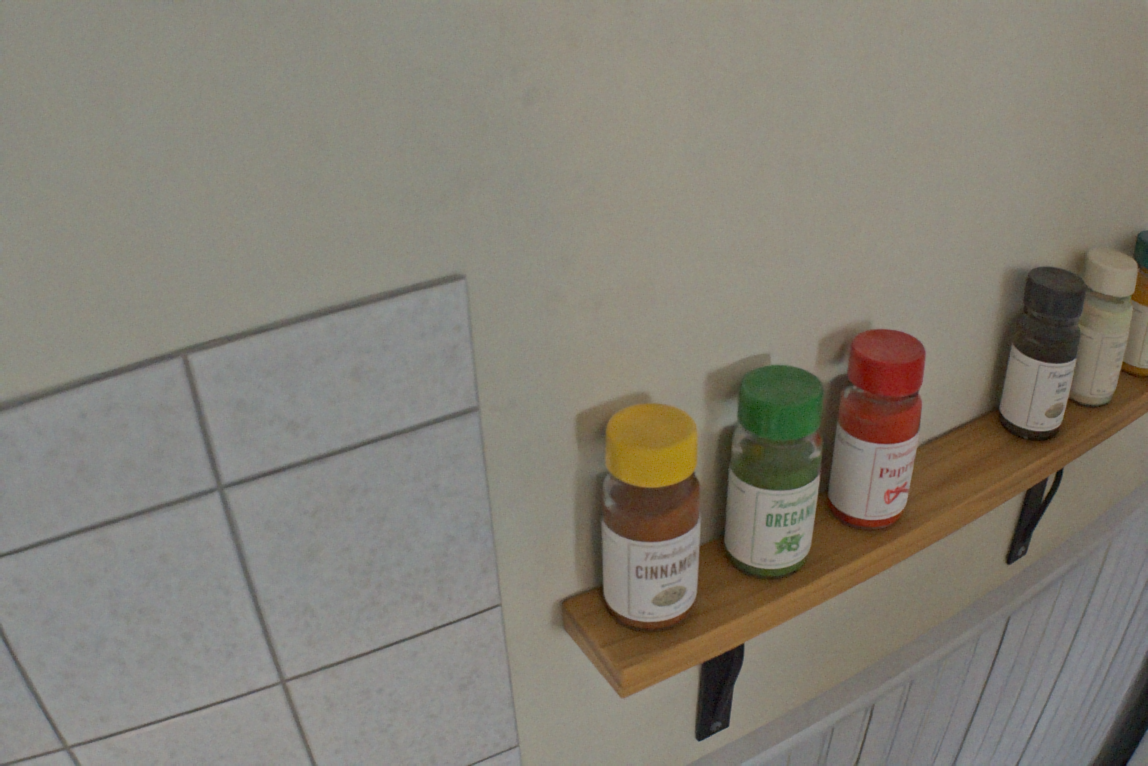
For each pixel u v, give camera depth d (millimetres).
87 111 274
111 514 332
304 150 317
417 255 355
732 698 579
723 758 603
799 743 622
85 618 344
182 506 346
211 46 286
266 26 292
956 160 475
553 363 407
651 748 571
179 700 382
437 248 358
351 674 421
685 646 438
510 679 476
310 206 327
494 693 471
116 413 317
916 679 705
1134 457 769
